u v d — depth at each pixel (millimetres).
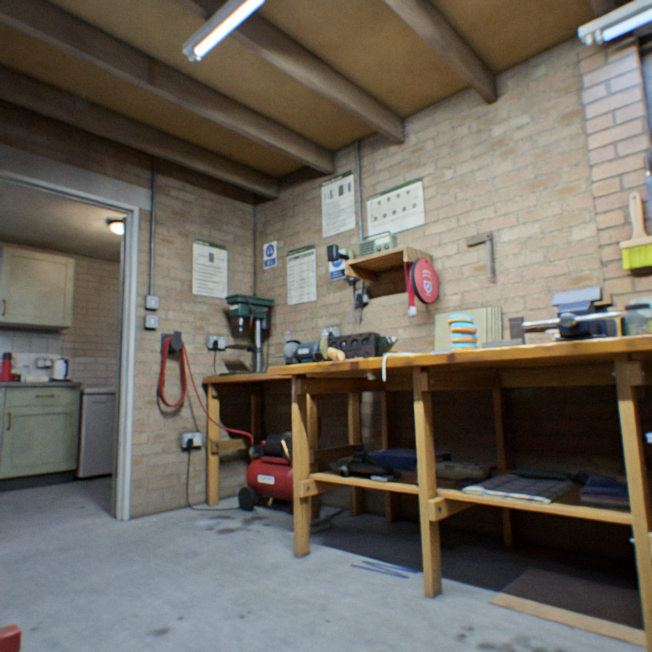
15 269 4411
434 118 2862
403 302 2897
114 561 2196
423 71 2573
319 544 2360
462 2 2120
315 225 3479
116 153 3152
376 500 2899
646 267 1965
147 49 2354
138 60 2344
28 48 2325
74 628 1564
